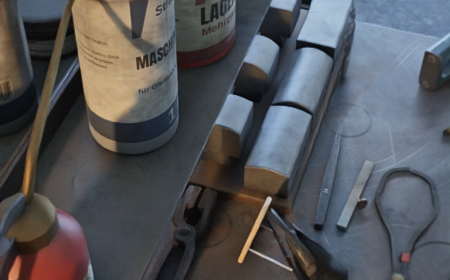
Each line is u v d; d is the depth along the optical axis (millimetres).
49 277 582
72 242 596
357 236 1129
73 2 617
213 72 841
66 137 783
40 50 900
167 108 747
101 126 750
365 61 1359
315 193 1178
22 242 567
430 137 1249
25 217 572
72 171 755
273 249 1115
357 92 1311
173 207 728
